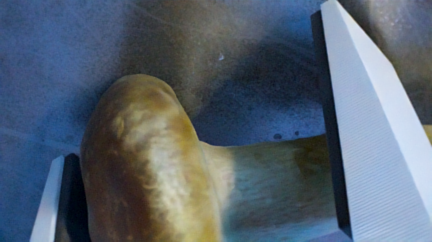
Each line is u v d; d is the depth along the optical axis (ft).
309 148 0.357
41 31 0.381
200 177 0.320
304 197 0.351
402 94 0.340
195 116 0.405
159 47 0.381
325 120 0.303
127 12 0.370
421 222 0.248
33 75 0.399
